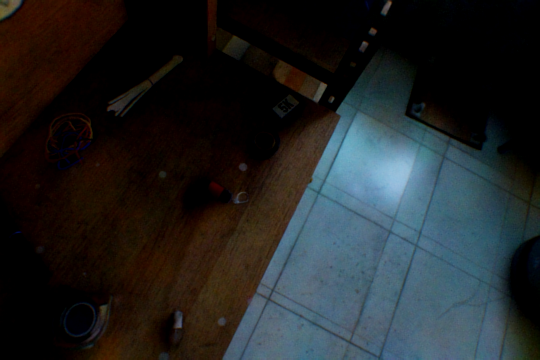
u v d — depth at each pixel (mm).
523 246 1538
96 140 585
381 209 1561
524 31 1629
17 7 336
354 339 1352
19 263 498
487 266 1561
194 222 569
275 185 616
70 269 513
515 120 1889
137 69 644
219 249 562
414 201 1606
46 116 584
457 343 1418
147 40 669
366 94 1763
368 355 1341
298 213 1486
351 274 1437
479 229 1618
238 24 636
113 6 615
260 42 650
